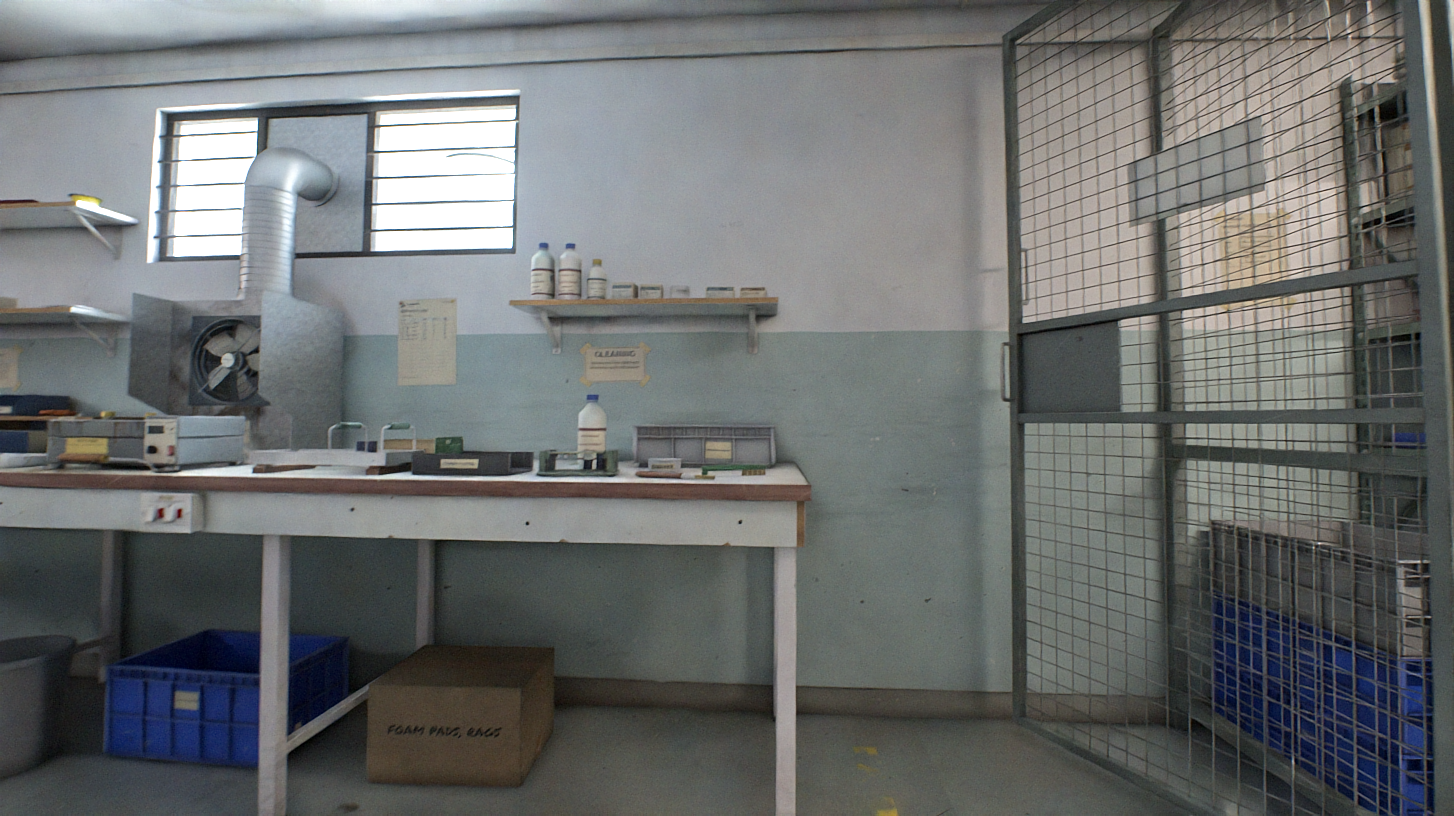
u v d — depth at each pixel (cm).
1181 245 198.6
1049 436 199.2
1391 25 194.8
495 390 214.0
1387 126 195.1
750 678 203.2
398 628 213.0
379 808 148.7
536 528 135.7
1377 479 190.9
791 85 210.7
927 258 204.7
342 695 194.3
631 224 212.9
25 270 230.5
